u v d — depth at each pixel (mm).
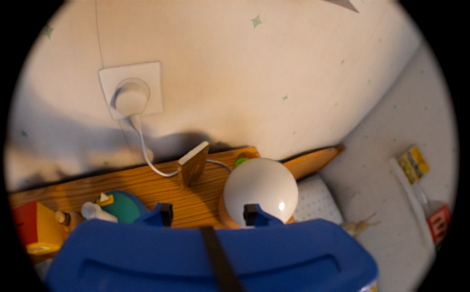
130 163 288
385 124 563
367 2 120
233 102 271
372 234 667
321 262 66
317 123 480
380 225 619
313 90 320
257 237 87
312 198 773
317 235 87
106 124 190
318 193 810
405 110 434
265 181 177
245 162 216
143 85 166
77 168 219
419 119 368
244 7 132
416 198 371
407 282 324
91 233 63
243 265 66
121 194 183
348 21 165
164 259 63
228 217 248
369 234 688
